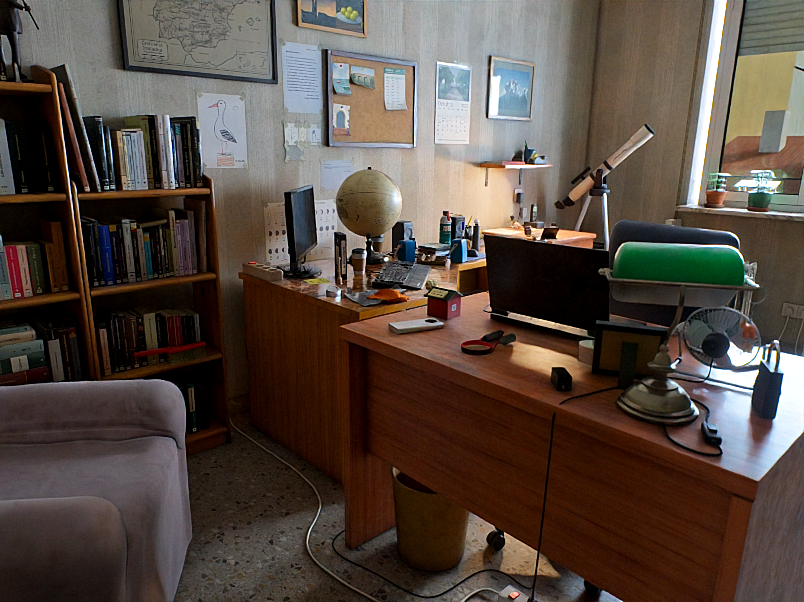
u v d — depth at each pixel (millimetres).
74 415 1595
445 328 1694
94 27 2117
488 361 1435
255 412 2679
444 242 3261
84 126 1929
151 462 1527
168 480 1544
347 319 2033
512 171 3936
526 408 1246
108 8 2135
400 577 1768
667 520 1130
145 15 2212
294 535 1953
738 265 1032
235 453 2467
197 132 2228
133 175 2110
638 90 4151
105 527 1107
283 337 2378
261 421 2650
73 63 2095
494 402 1406
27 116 2033
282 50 2631
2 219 2043
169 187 2183
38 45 2014
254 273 2466
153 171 2157
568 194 4458
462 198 3649
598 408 1182
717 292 1145
